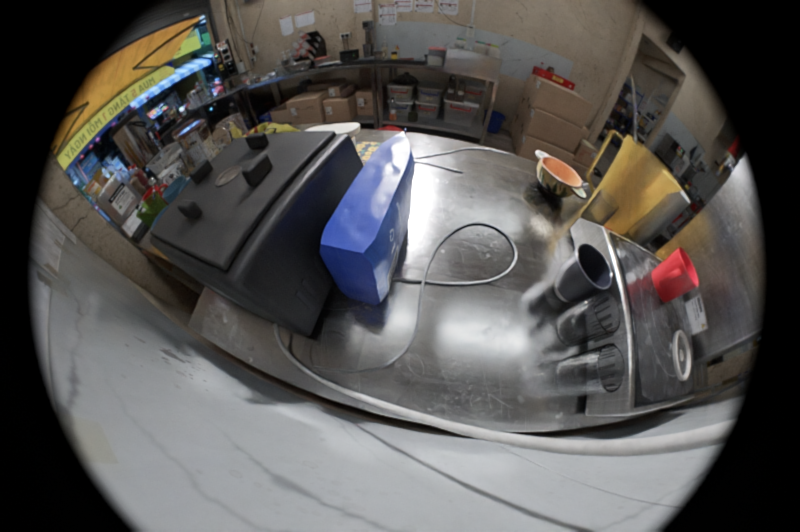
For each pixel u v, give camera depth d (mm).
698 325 147
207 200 169
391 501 70
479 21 1146
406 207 290
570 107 1226
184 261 145
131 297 215
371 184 237
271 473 64
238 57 1546
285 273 194
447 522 53
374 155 266
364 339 296
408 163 261
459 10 1081
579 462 106
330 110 1895
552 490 70
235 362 319
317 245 243
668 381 131
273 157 197
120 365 52
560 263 357
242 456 65
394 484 90
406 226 331
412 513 60
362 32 1455
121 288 205
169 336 193
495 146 2032
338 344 291
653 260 240
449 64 1290
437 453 163
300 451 101
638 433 130
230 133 565
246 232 147
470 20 1166
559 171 456
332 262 228
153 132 1174
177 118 1500
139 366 71
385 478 96
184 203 142
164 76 1200
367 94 1840
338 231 205
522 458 147
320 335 297
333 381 266
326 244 197
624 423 239
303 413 193
